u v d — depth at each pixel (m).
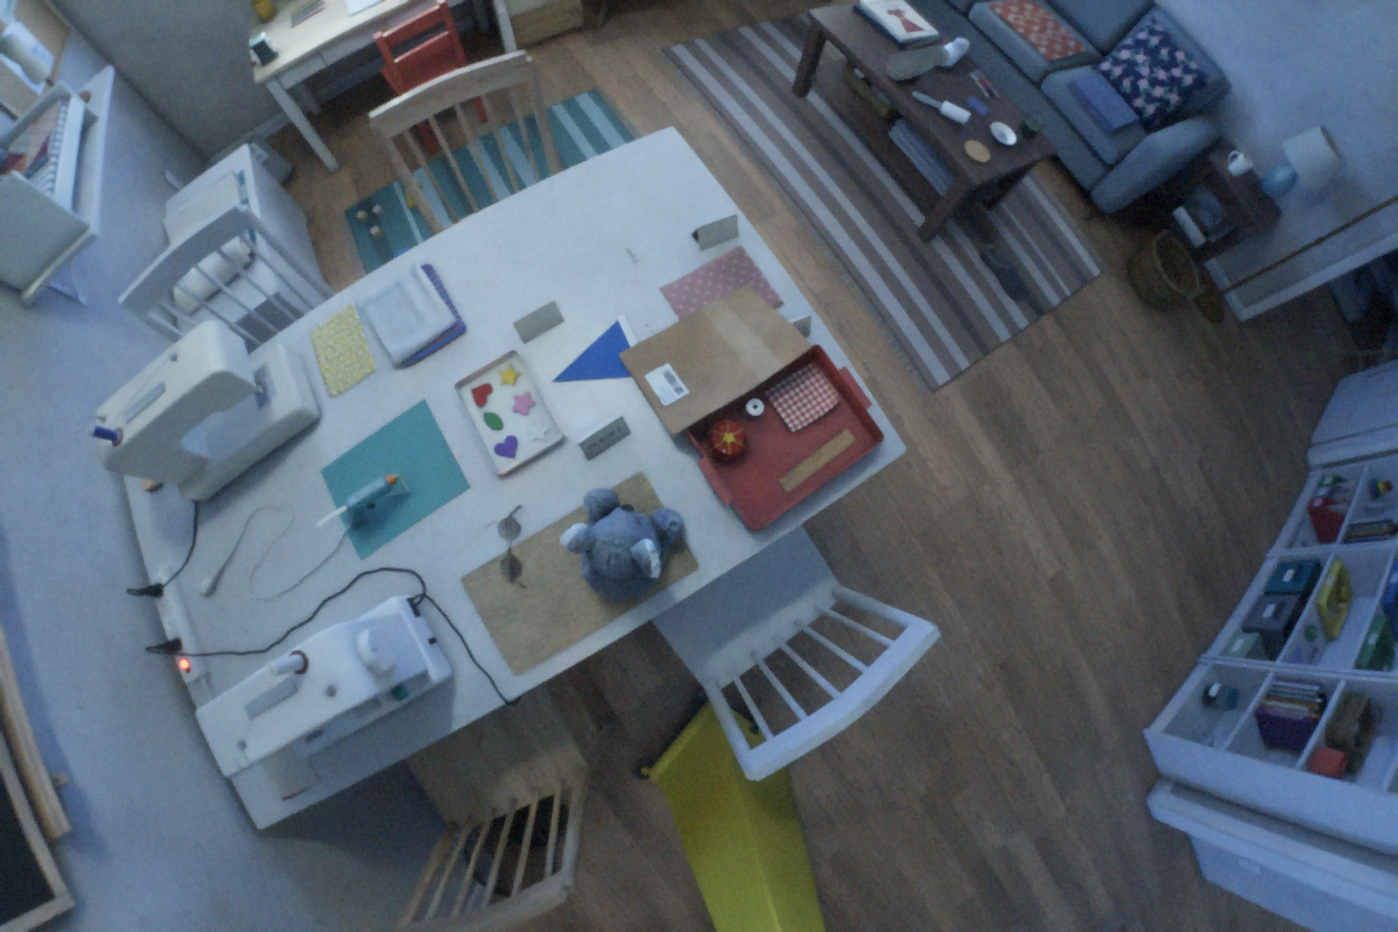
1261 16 1.224
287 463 0.847
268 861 0.672
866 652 1.602
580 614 0.849
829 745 1.527
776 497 0.924
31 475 0.553
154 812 0.513
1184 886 1.469
